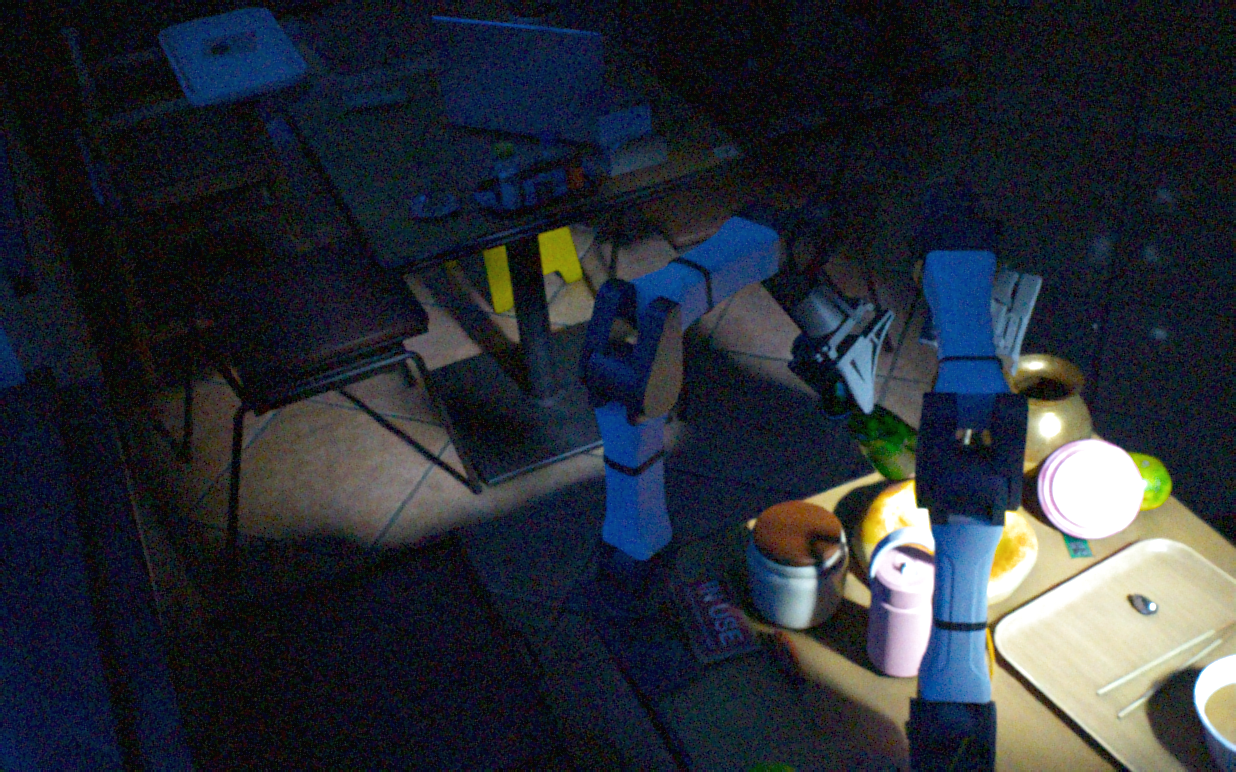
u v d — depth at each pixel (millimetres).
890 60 3975
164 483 2969
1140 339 3126
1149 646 1501
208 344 2442
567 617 2562
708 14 3746
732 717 1470
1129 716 1428
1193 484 2727
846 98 2799
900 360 3129
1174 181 3683
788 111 3986
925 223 1310
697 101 4008
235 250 3689
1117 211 3581
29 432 1598
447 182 2498
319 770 1791
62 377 2141
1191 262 3364
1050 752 1404
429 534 2775
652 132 2530
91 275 3541
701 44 3853
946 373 1190
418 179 2515
